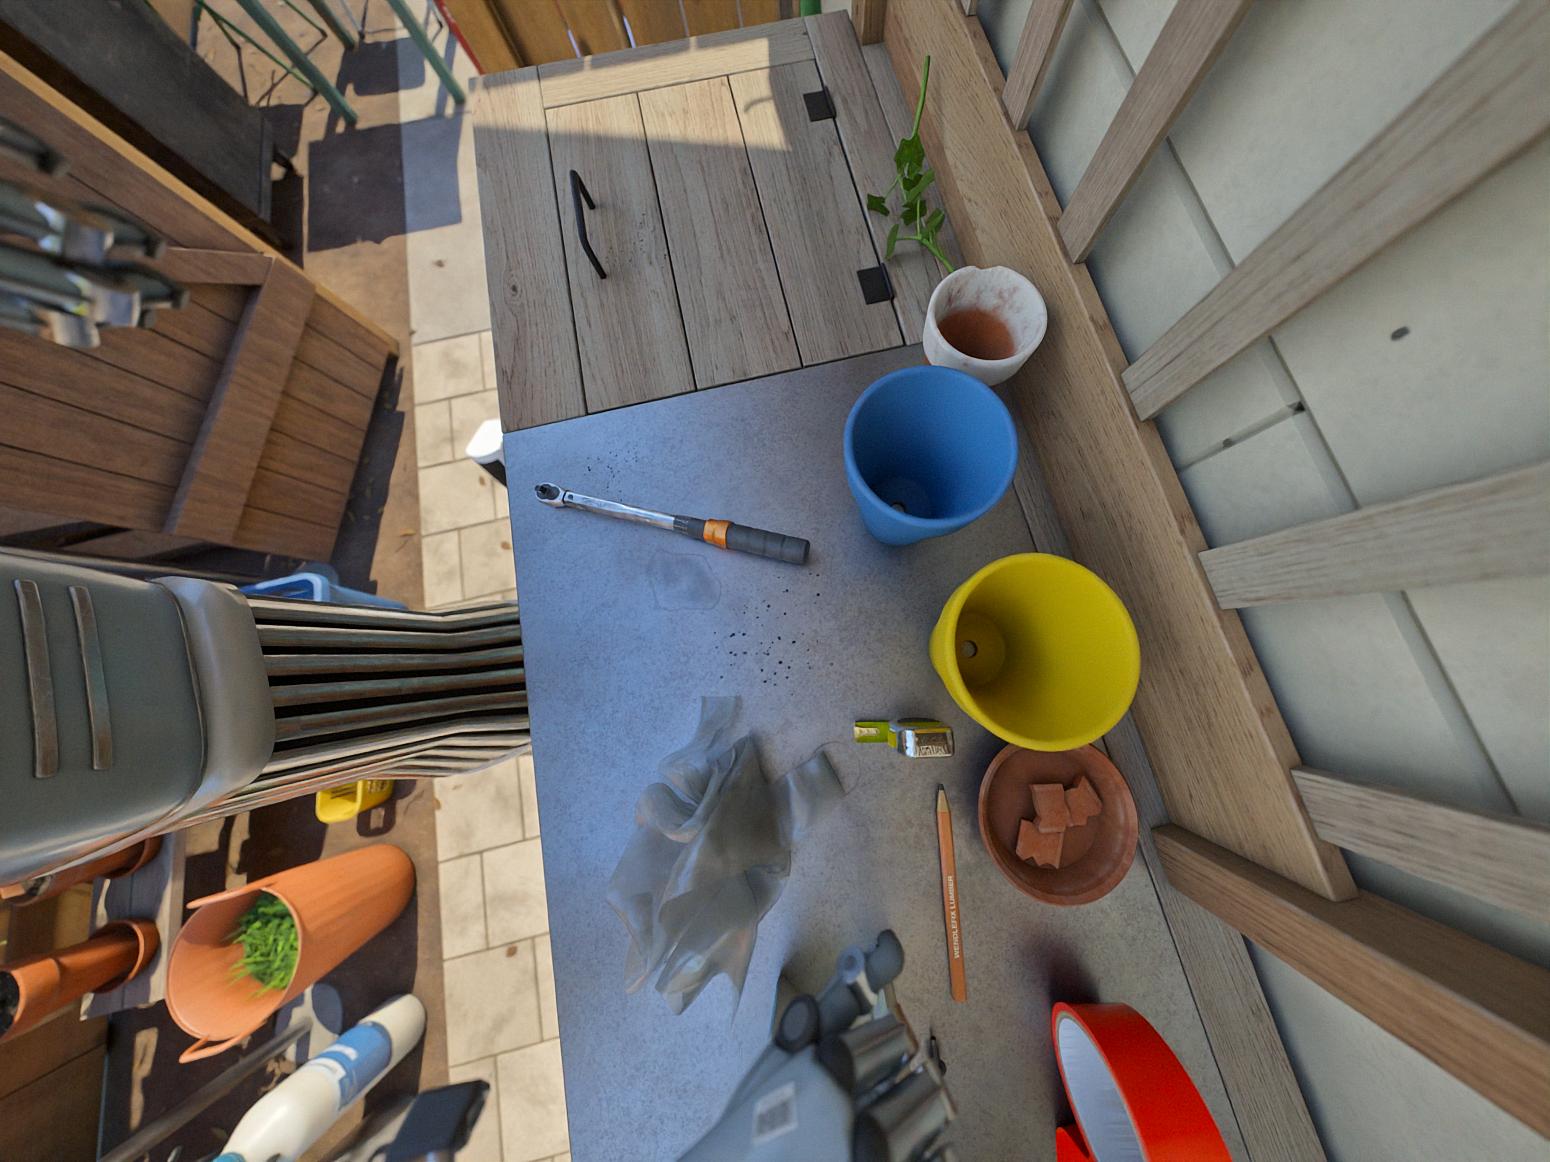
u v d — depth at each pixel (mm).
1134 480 262
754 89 442
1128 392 257
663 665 325
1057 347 301
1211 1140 197
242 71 1651
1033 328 284
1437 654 177
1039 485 353
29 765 210
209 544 1180
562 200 415
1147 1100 207
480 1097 147
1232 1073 272
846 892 294
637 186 417
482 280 1452
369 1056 905
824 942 288
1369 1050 240
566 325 386
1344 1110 263
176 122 1194
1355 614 200
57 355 772
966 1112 269
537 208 413
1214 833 265
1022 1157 264
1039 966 285
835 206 411
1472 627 165
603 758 312
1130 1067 219
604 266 399
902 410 271
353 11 1715
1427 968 165
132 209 846
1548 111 110
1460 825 157
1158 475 247
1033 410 346
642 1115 270
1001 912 291
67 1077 949
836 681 322
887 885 295
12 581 230
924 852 299
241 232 1024
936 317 299
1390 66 153
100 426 820
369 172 1549
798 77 445
